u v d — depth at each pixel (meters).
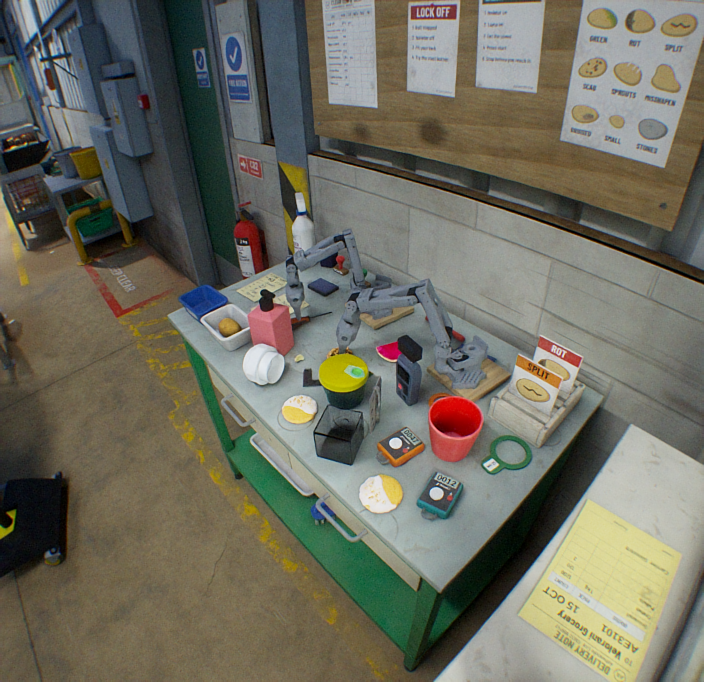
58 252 3.913
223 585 1.439
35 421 2.101
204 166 2.497
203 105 2.169
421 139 1.039
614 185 0.736
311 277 1.432
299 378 1.050
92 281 3.346
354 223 1.422
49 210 4.131
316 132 1.331
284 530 1.619
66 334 2.750
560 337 1.005
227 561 1.515
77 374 2.405
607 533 0.522
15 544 1.391
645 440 0.640
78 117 4.253
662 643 0.405
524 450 0.845
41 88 6.216
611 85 0.653
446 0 0.798
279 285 1.393
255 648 1.264
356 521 0.857
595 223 0.867
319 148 1.462
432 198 1.122
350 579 1.269
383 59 0.999
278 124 1.476
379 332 1.180
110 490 1.764
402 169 1.248
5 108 5.141
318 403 0.981
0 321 2.948
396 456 0.826
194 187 2.682
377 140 1.153
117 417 2.120
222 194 2.469
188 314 1.296
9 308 3.099
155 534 1.600
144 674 1.183
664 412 0.858
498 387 0.992
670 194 0.663
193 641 1.276
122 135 2.585
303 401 0.965
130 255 3.688
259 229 1.956
